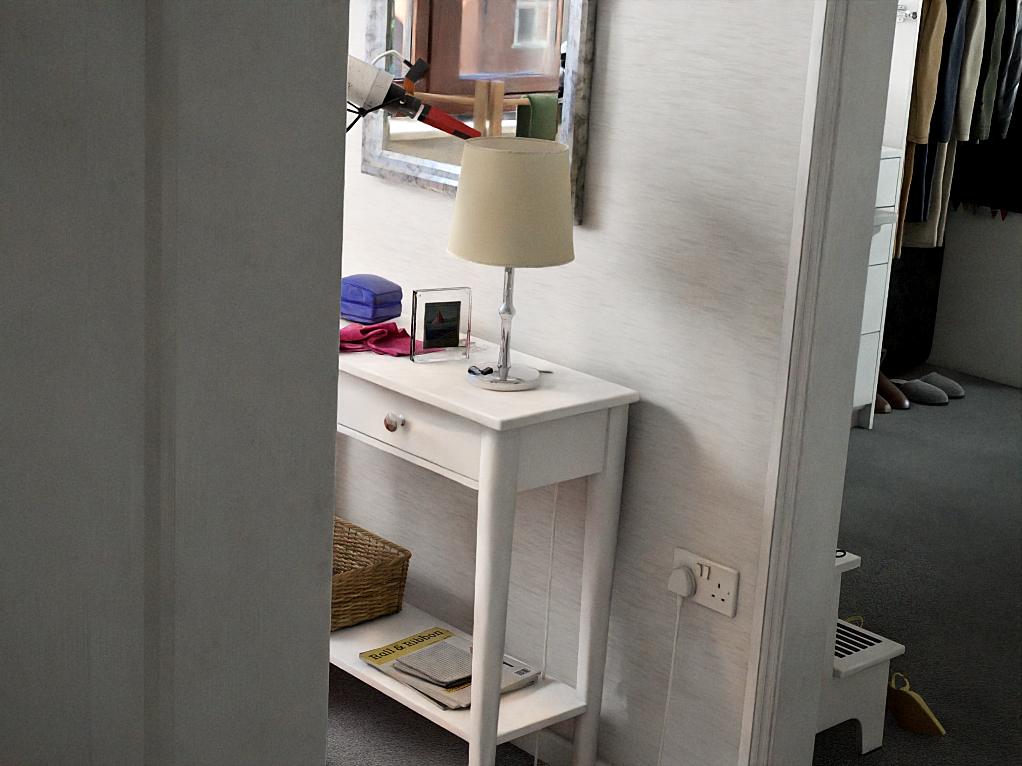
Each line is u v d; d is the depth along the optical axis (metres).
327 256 0.889
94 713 0.877
